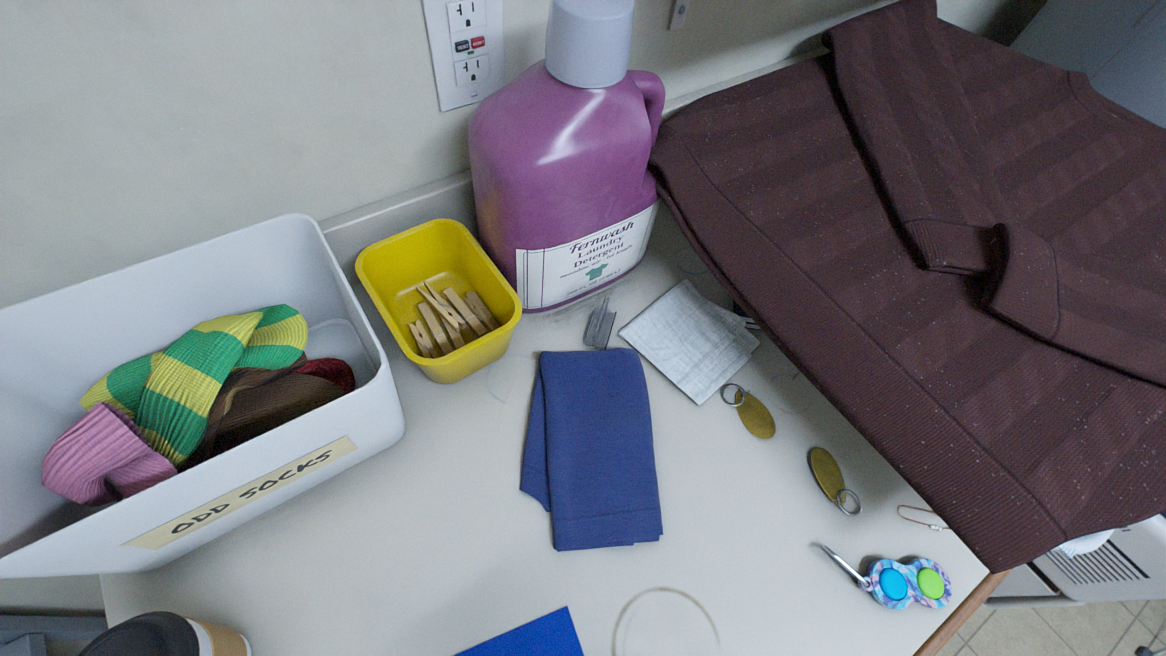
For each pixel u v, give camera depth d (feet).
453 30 1.333
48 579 2.231
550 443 1.511
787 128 1.842
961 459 1.215
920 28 2.199
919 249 1.523
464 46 1.378
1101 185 1.825
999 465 1.194
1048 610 4.228
